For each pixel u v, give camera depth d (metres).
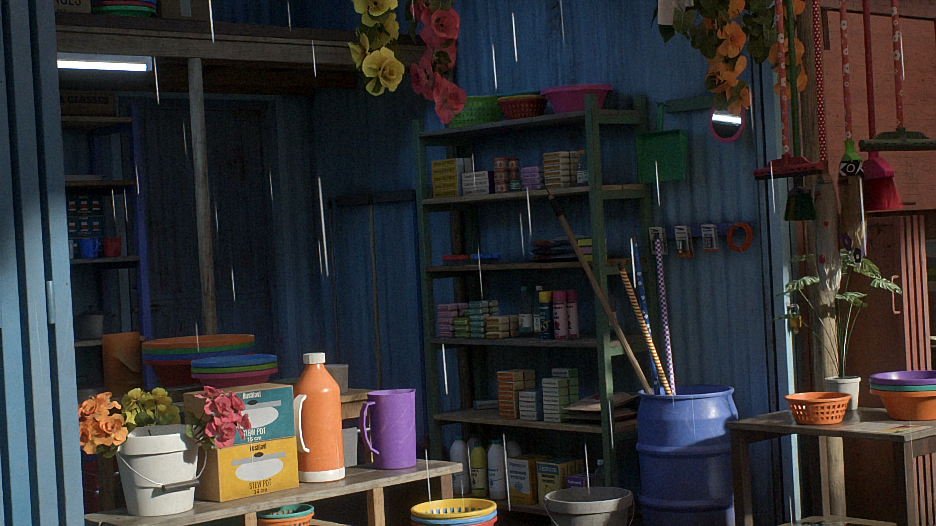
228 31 6.095
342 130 7.610
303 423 3.820
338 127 7.648
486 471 6.543
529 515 6.599
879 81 6.011
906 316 5.443
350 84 7.488
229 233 7.594
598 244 5.870
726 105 5.125
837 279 4.957
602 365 5.885
